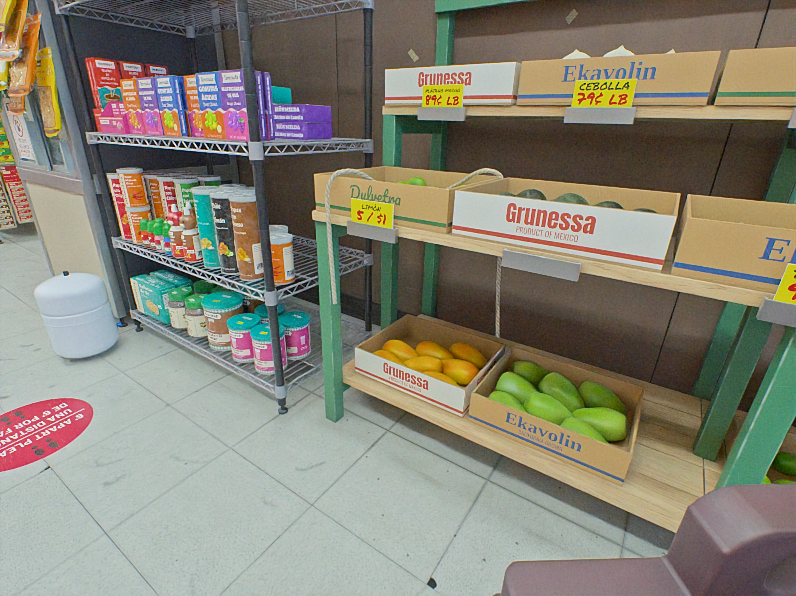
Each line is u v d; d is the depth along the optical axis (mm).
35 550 813
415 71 995
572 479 844
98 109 1325
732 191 973
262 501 935
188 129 1108
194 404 1249
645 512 776
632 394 1022
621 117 781
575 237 647
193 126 1092
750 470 613
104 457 1043
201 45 1693
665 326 1145
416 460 1062
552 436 879
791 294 511
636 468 871
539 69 842
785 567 238
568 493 975
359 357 1154
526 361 1122
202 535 854
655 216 577
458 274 1475
